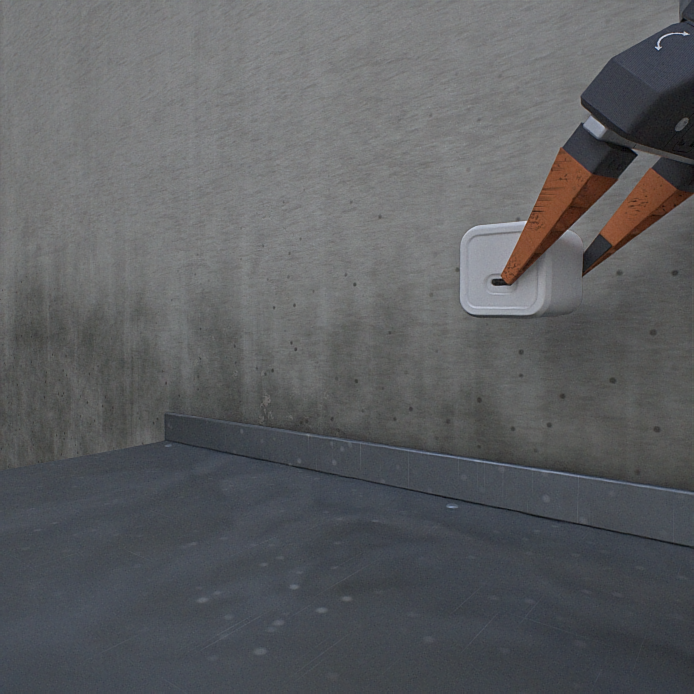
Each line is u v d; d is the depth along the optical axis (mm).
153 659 220
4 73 982
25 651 226
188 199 659
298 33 544
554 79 393
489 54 423
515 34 410
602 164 225
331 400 527
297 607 262
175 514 397
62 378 867
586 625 245
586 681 206
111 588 282
